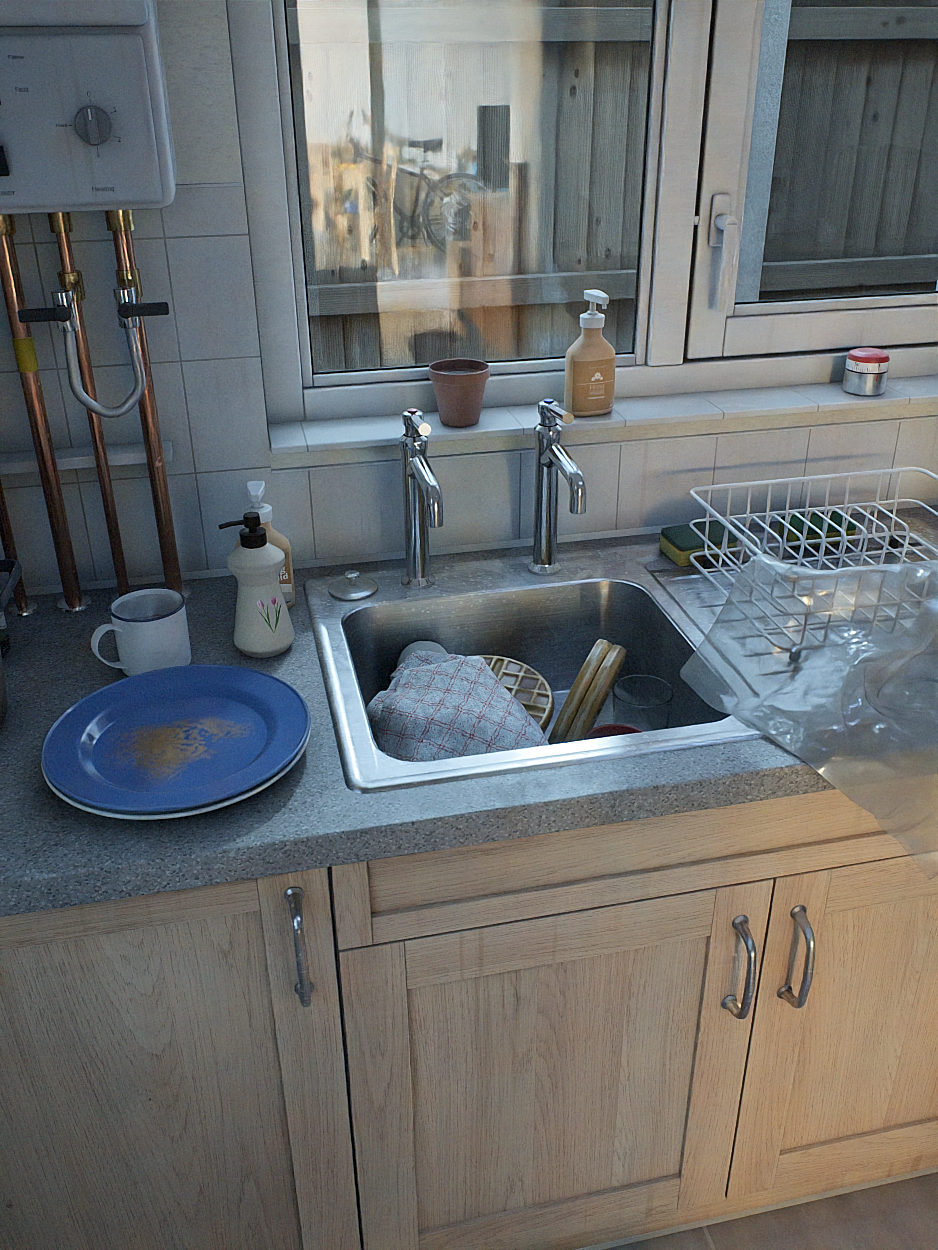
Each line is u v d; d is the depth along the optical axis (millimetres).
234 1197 1311
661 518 1672
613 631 1552
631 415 1588
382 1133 1307
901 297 1722
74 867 1001
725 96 1514
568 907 1208
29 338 1300
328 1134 1286
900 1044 1469
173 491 1484
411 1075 1284
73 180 1039
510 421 1566
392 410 1598
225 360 1421
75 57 995
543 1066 1329
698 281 1626
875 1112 1526
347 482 1533
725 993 1331
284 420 1569
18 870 998
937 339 1758
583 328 1541
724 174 1563
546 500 1488
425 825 1061
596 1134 1411
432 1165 1366
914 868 1305
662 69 1481
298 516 1540
